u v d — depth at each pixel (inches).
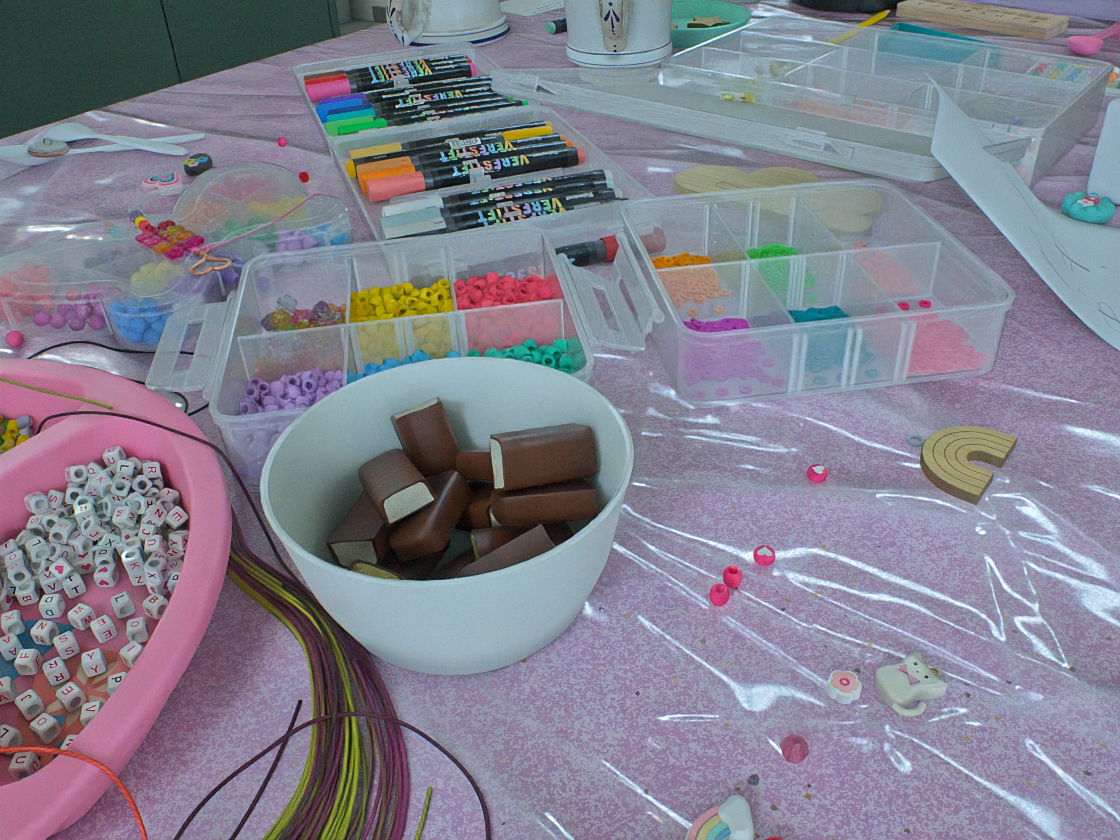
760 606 12.23
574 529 13.19
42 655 11.89
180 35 73.19
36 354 18.25
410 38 34.61
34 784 9.12
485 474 12.88
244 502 14.38
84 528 13.03
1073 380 16.03
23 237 23.00
